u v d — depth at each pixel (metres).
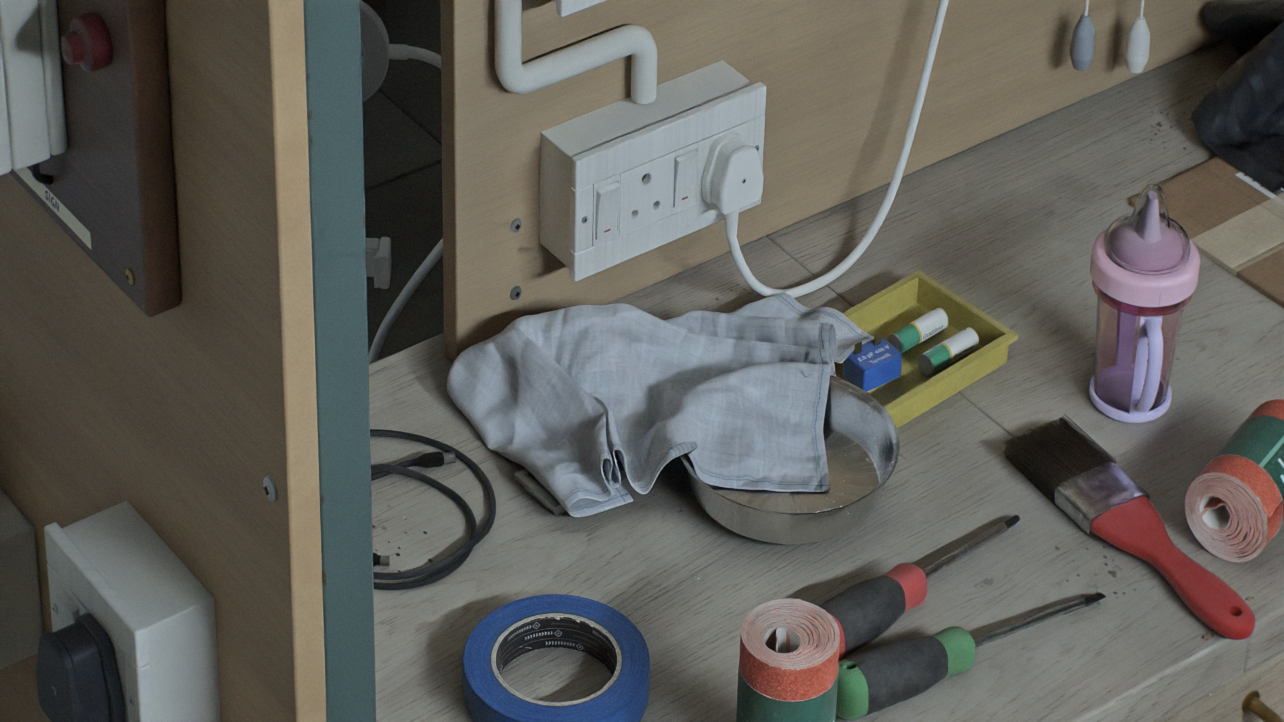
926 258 2.510
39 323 1.827
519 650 2.150
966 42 2.569
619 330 2.346
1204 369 2.410
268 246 1.563
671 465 2.310
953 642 2.136
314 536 1.646
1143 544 2.235
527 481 2.273
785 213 2.528
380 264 2.812
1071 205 2.569
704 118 2.362
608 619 2.146
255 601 1.694
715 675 2.144
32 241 1.801
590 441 2.293
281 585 1.662
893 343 2.404
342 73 1.534
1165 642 2.180
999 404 2.373
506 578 2.213
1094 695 2.139
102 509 1.829
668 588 2.209
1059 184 2.591
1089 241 2.532
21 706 2.028
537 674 2.141
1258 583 2.228
